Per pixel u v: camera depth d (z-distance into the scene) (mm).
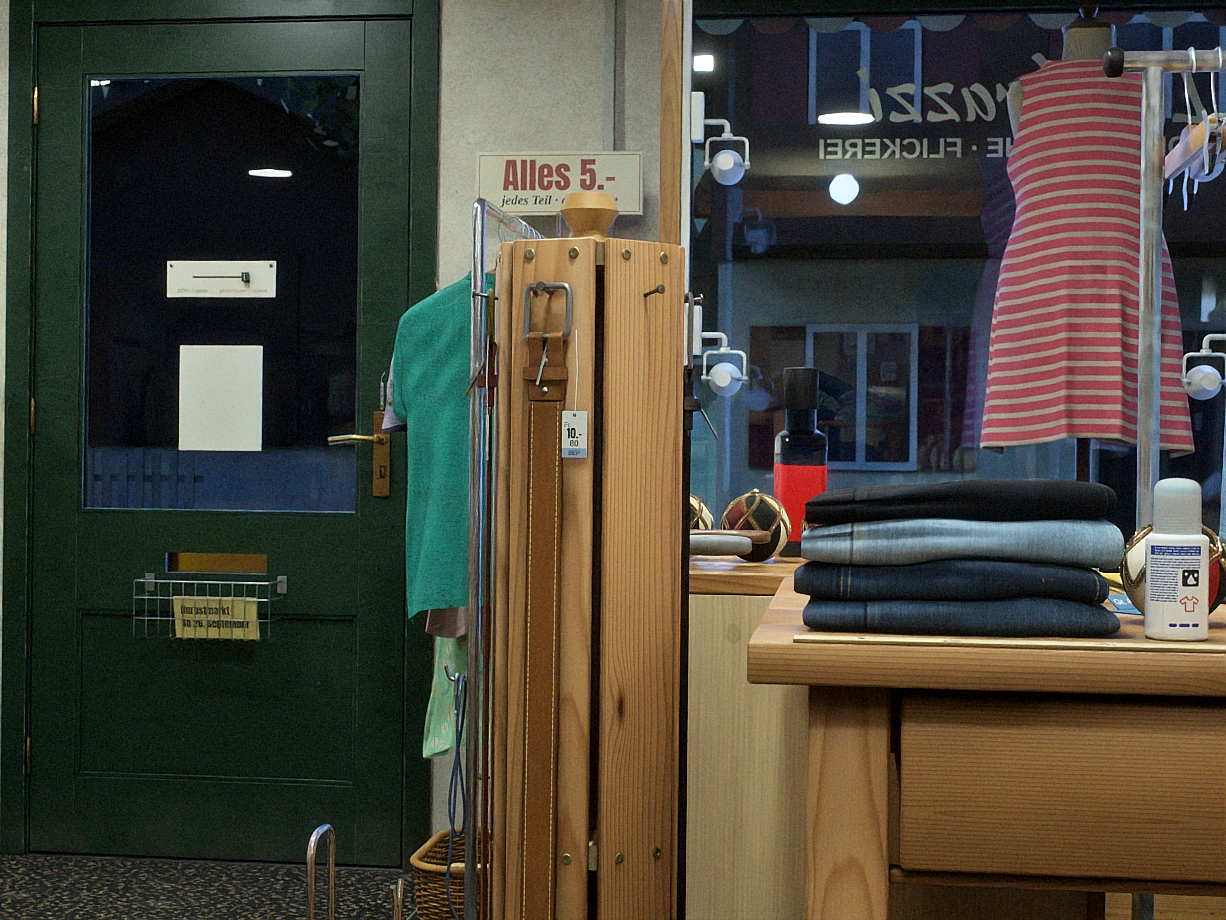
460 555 3776
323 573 4556
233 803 4586
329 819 4554
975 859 1231
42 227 4649
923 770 1235
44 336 4649
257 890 4304
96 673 4644
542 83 4484
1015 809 1227
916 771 1236
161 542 4610
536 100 4486
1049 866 1224
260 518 4577
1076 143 3875
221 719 4602
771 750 1940
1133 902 2160
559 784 1525
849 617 1292
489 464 1575
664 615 1555
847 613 1292
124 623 4634
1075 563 1281
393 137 4534
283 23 4570
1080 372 3862
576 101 4473
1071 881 1236
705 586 1949
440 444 3777
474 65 4506
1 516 4661
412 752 4513
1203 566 1262
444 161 4515
